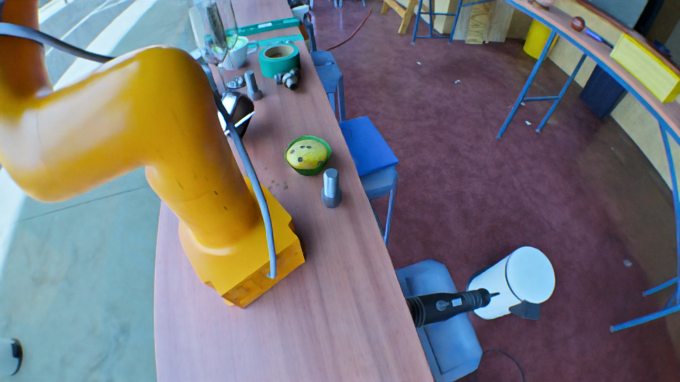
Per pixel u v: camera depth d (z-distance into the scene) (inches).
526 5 52.13
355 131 36.00
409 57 109.45
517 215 63.21
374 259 13.78
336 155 17.96
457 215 63.35
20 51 3.87
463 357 20.47
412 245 58.82
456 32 122.77
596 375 37.04
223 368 10.32
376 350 11.09
